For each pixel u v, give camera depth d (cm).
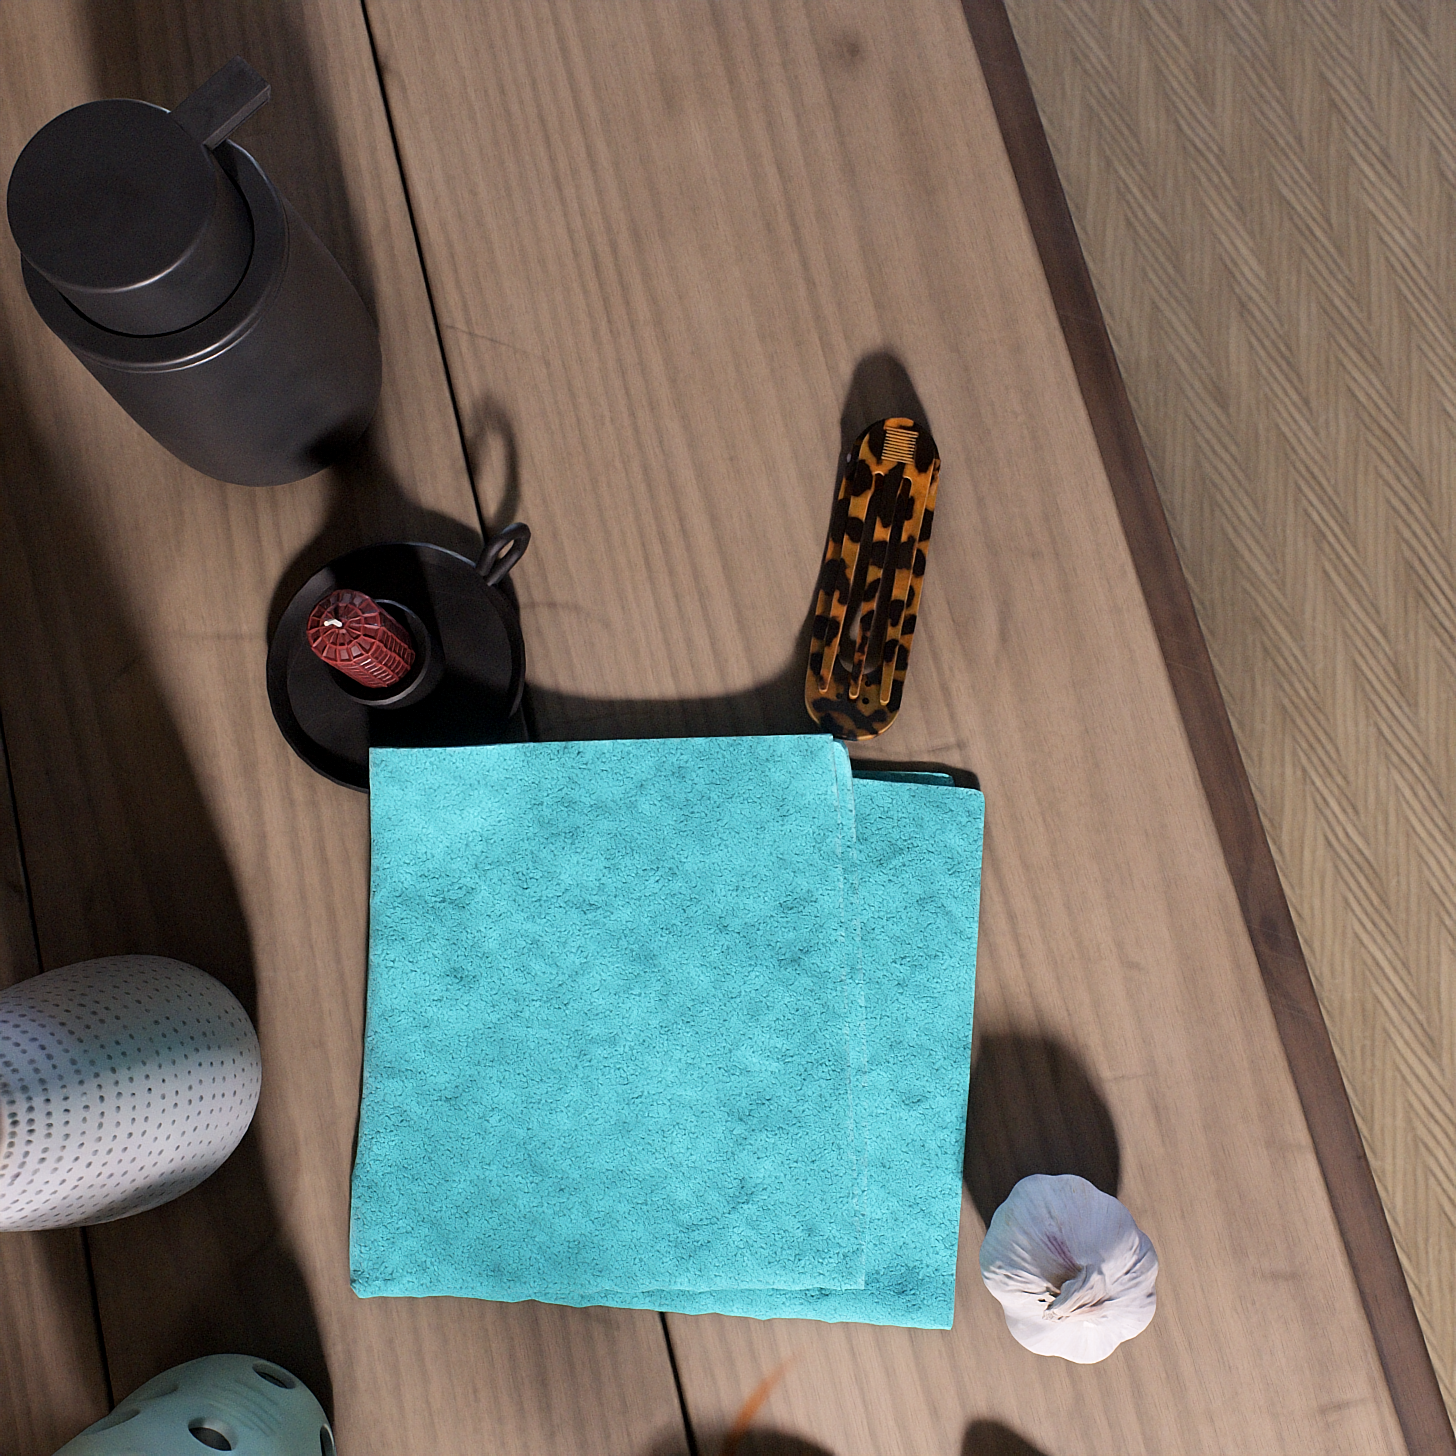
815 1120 40.6
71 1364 40.6
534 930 41.6
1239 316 126.1
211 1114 36.7
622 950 41.5
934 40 47.4
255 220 36.0
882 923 42.0
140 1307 40.9
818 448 45.0
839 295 45.9
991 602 44.1
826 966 41.3
